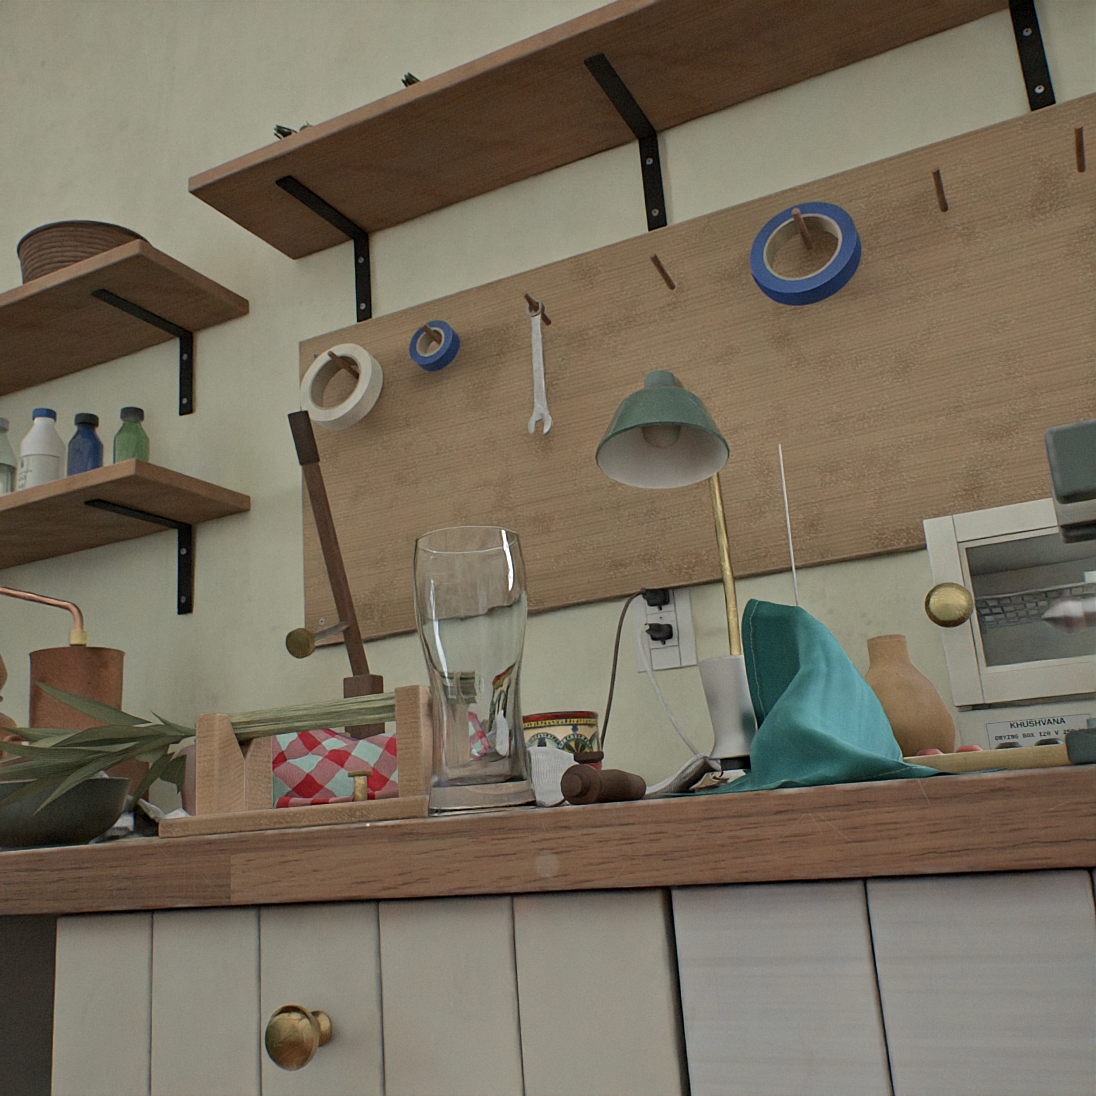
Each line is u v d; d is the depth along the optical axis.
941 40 1.177
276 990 0.636
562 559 1.239
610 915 0.555
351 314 1.478
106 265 1.403
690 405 0.932
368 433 1.399
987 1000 0.473
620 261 1.280
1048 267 1.062
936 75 1.172
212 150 1.665
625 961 0.547
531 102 1.238
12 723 1.376
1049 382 1.041
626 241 1.281
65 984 0.710
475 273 1.397
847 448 1.117
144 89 1.766
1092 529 0.465
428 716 0.698
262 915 0.651
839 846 0.474
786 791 0.489
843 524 1.104
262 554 1.468
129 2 1.827
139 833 1.087
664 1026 0.532
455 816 0.562
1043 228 1.071
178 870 0.635
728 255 1.218
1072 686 0.775
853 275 1.149
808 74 1.227
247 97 1.652
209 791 0.753
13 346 1.603
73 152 1.818
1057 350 1.044
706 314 1.217
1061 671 0.780
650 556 1.192
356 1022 0.609
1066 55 1.114
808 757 0.566
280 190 1.370
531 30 1.432
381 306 1.457
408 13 1.536
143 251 1.385
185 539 1.527
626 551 1.206
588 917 0.560
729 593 1.081
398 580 1.335
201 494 1.404
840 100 1.216
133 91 1.778
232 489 1.514
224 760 0.763
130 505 1.423
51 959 1.399
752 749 0.605
